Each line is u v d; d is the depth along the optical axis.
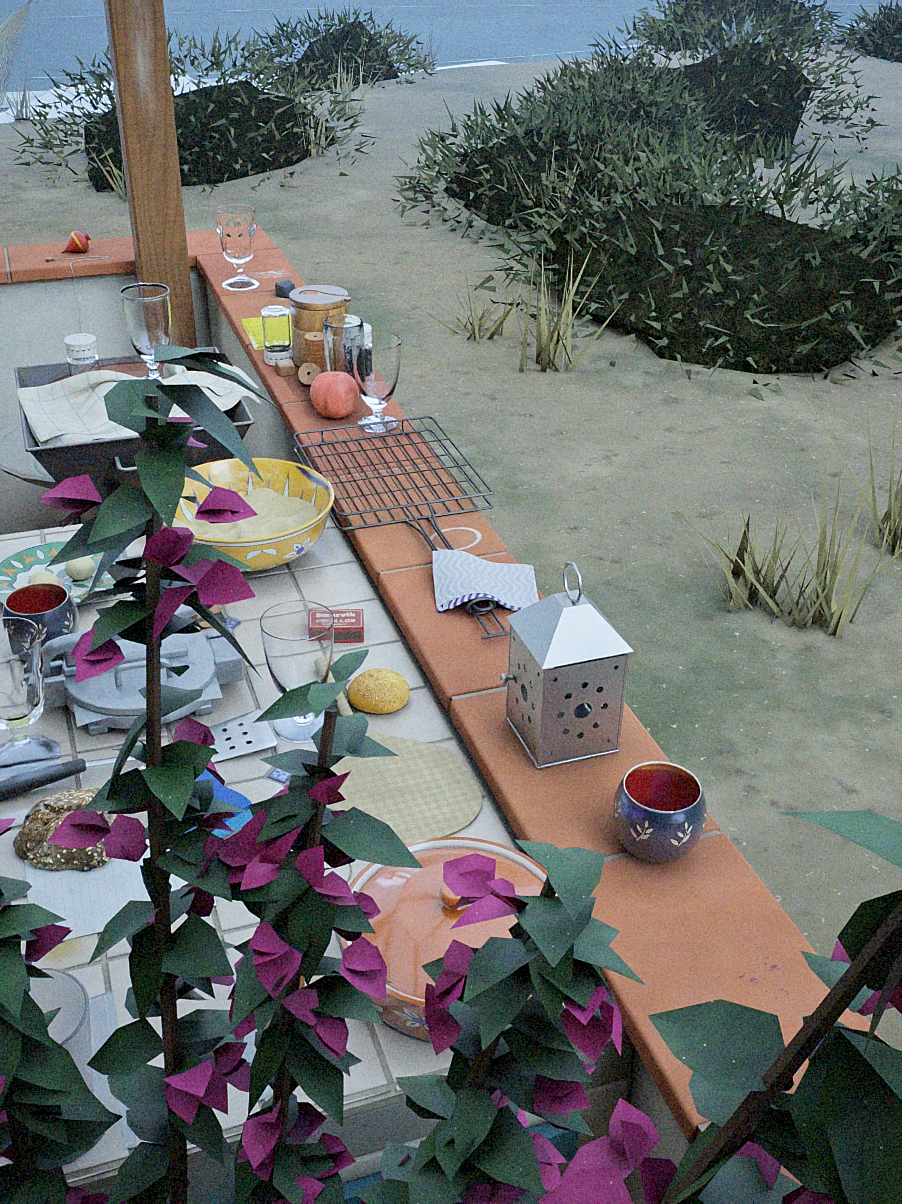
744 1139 0.429
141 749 0.758
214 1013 0.823
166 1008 0.767
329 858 0.761
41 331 3.006
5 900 0.772
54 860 1.306
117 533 0.676
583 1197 0.437
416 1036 1.132
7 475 3.157
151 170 2.746
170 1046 0.774
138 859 0.771
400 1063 1.118
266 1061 0.759
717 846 1.313
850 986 0.381
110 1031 1.142
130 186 2.754
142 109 2.679
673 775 1.313
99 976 1.195
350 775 1.436
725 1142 0.429
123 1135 1.053
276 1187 0.761
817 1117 0.390
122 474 2.118
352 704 1.549
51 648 1.501
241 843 0.732
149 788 0.732
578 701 1.381
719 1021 0.431
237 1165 0.772
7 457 2.687
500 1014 0.619
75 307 3.004
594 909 1.235
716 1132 0.447
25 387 2.273
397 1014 1.123
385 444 2.130
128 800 0.727
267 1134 0.737
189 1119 0.743
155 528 0.695
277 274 2.895
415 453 2.102
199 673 1.539
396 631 1.706
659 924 1.220
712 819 1.348
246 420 2.134
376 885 1.209
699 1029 0.433
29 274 2.912
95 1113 0.795
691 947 1.195
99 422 2.113
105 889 1.289
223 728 1.508
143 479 0.674
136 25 2.594
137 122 2.688
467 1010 0.688
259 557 1.748
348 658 0.724
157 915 0.752
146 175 2.748
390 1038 1.140
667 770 1.312
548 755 1.408
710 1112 0.439
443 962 0.664
